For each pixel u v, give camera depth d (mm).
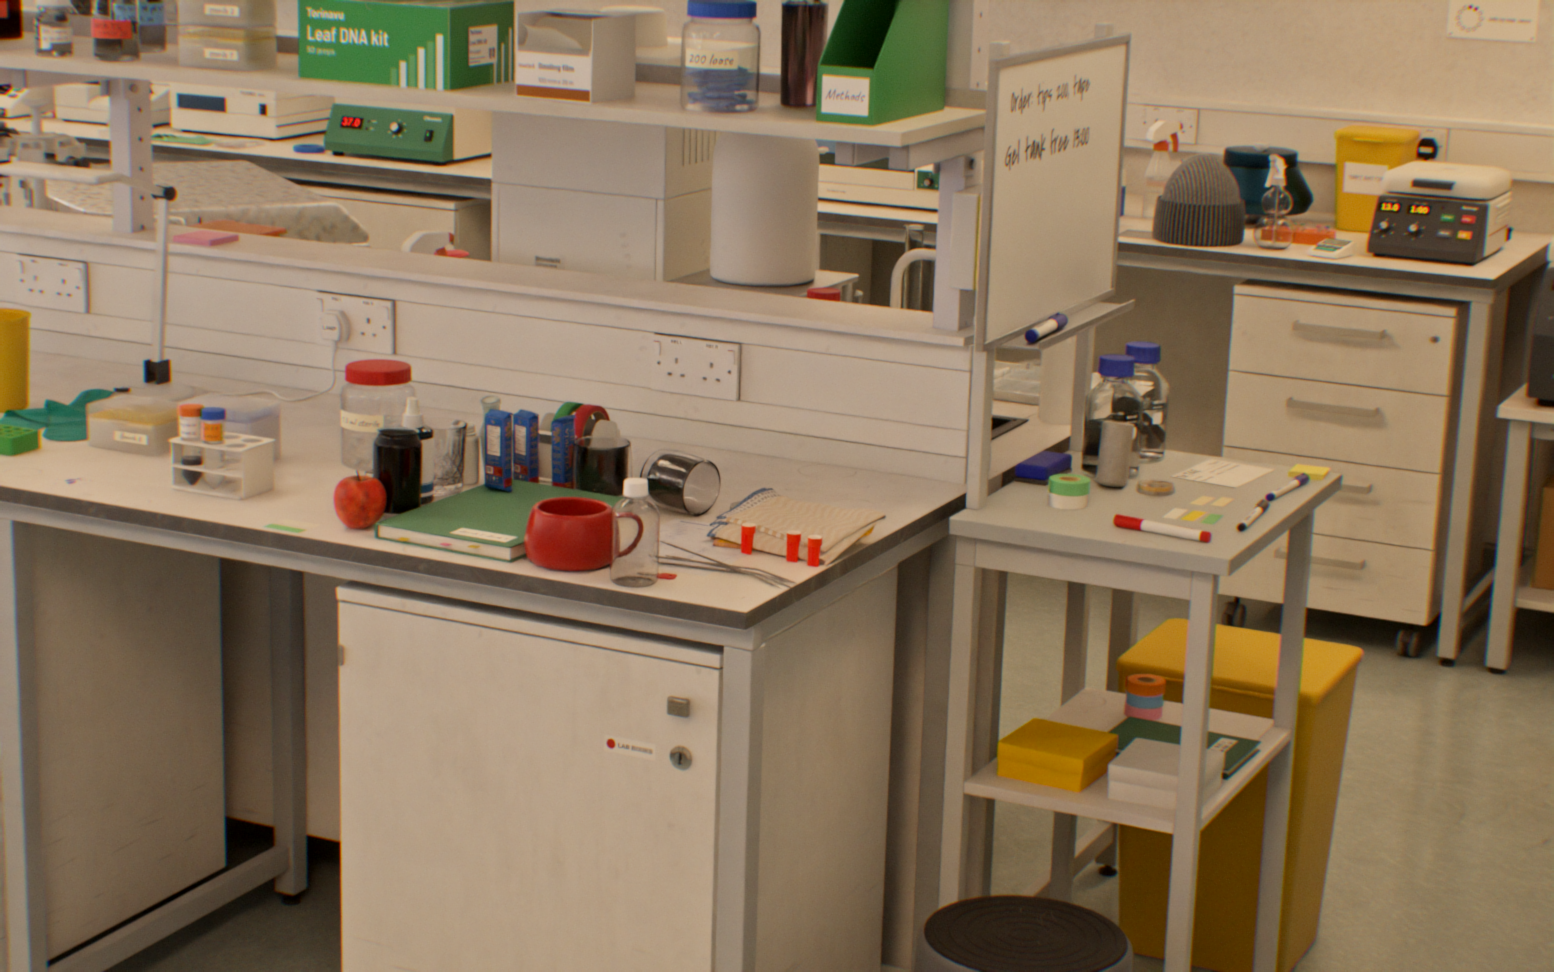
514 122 4595
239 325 4589
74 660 4237
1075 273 4119
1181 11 6922
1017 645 6308
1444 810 5352
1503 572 6140
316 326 4508
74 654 4235
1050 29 7084
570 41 3866
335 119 7351
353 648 3749
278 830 4708
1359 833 5219
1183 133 6917
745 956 3558
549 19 3934
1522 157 6573
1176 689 4479
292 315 4537
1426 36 6669
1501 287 6158
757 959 3730
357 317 4468
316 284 4501
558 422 3898
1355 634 6470
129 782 4402
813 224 4421
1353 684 4604
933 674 4087
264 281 4546
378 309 4446
